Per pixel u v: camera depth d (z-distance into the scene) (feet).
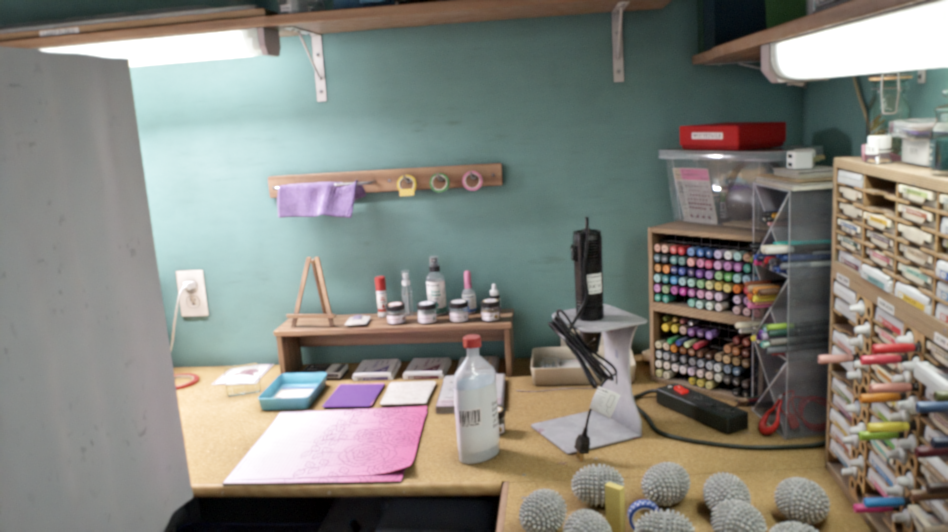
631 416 4.701
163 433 3.958
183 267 6.397
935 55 2.090
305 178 6.101
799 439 4.466
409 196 6.105
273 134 6.111
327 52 5.948
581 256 4.528
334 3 5.187
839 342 3.837
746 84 5.705
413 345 6.339
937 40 2.029
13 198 2.854
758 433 4.585
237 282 6.378
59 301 3.131
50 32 5.349
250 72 6.033
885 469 3.332
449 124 5.968
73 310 3.202
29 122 2.988
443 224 6.123
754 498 3.850
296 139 6.101
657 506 3.843
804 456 4.253
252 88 6.056
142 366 3.753
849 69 2.765
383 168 6.081
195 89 6.100
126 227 3.695
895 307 3.153
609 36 5.732
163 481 3.913
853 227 3.587
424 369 5.947
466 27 5.816
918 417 2.973
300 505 6.721
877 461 3.419
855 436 3.628
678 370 5.502
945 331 2.734
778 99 5.704
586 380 5.554
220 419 5.346
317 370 6.069
